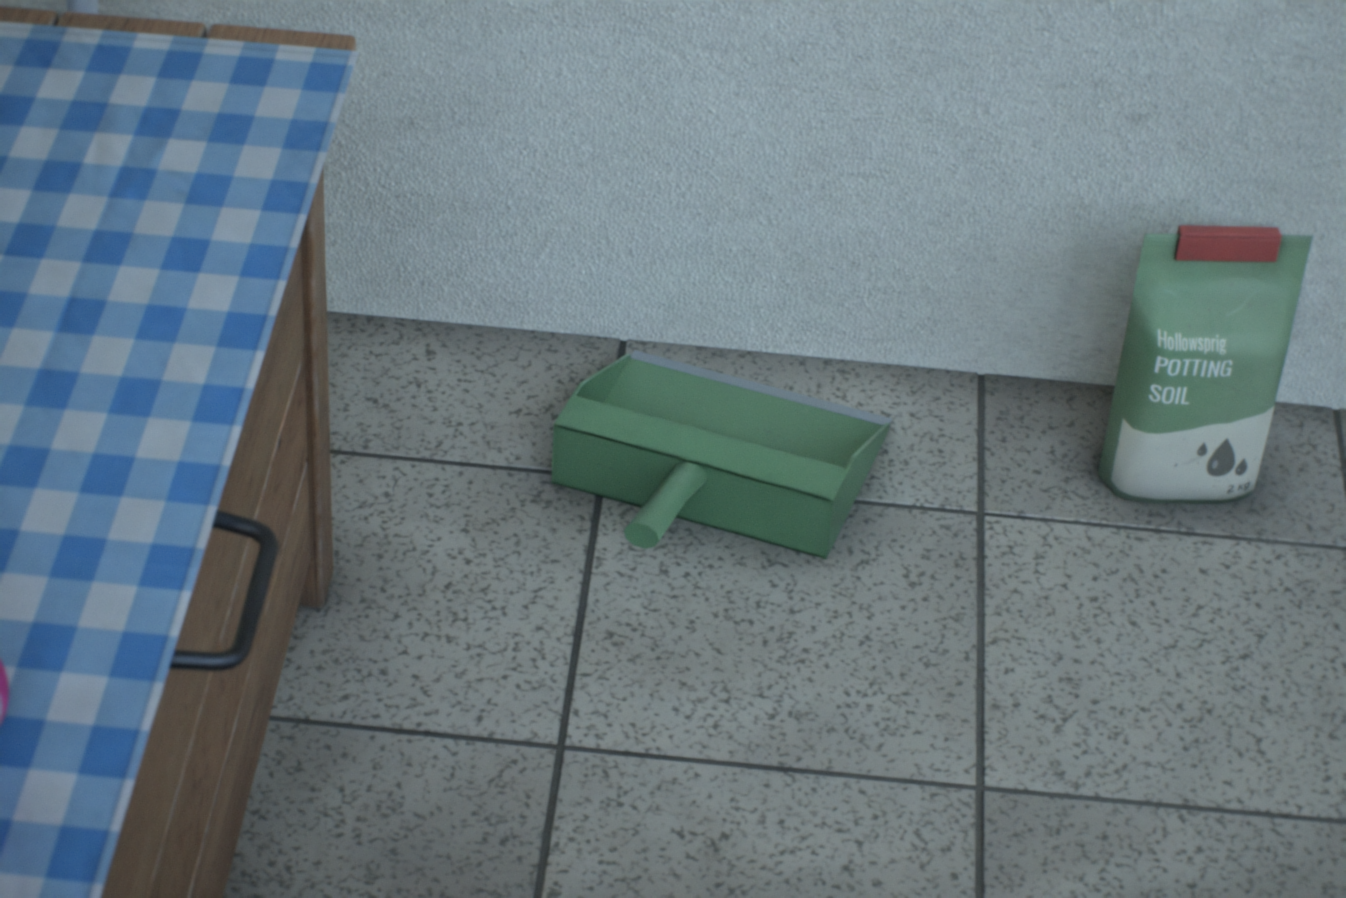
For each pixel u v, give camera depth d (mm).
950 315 2418
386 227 2405
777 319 2435
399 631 2174
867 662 2179
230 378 1639
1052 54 2250
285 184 1785
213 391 1630
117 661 1463
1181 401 2261
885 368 2450
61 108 1835
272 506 1951
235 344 1663
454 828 2028
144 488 1564
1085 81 2263
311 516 2126
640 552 2257
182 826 1727
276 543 1555
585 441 2273
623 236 2392
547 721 2112
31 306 1679
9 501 1549
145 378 1635
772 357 2452
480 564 2236
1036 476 2355
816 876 2014
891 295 2410
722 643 2185
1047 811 2074
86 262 1714
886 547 2279
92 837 1372
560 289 2432
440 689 2130
